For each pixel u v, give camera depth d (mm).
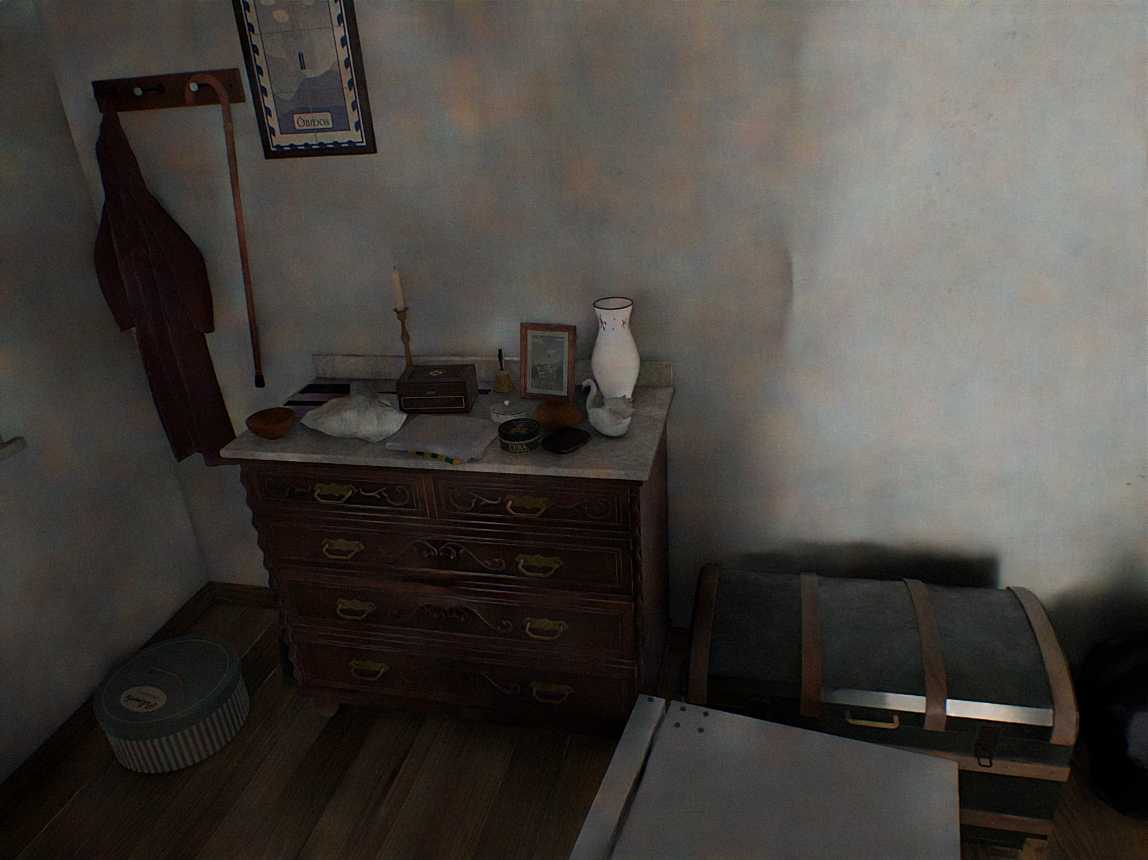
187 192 2330
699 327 2148
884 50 1774
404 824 2108
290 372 2518
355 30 2004
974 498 2175
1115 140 1744
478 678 2212
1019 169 1812
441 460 1904
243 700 2476
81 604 2445
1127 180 1771
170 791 2255
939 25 1730
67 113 2309
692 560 2472
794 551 2375
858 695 1812
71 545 2400
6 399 2172
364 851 2043
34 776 2289
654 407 2087
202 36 2119
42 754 2313
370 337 2397
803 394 2161
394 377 2388
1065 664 1782
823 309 2051
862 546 2316
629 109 1952
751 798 1088
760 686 1863
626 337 2028
